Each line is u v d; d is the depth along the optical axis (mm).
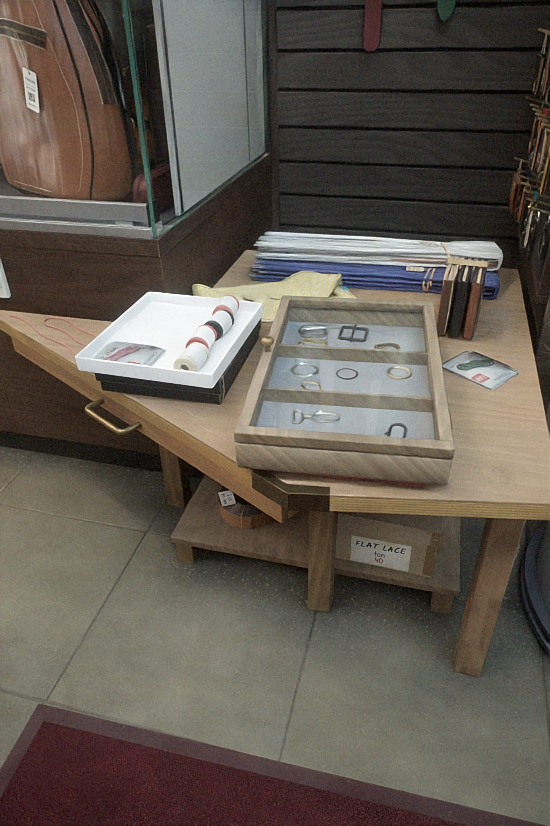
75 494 1190
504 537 702
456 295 888
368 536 911
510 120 1277
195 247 1069
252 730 797
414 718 806
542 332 974
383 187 1417
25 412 1205
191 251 1054
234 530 1011
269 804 718
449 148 1336
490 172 1341
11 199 978
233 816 708
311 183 1454
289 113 1381
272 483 659
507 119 1277
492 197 1368
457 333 919
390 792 730
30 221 983
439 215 1419
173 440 782
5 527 1118
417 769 752
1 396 1198
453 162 1349
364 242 1135
